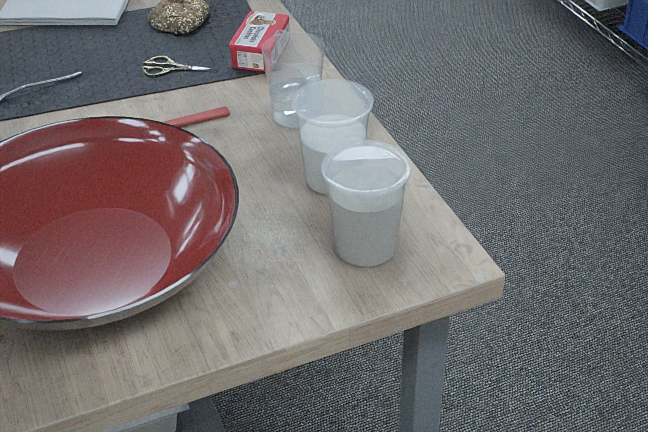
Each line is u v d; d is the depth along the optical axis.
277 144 1.518
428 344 1.391
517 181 2.713
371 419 2.084
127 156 1.398
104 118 1.399
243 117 1.578
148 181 1.383
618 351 2.218
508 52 3.256
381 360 2.213
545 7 3.495
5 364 1.176
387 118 2.968
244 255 1.320
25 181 1.366
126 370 1.165
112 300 1.241
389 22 3.433
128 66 1.705
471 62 3.211
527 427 2.058
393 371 2.186
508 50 3.266
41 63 1.719
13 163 1.366
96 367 1.169
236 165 1.478
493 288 1.286
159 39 1.776
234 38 1.676
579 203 2.632
